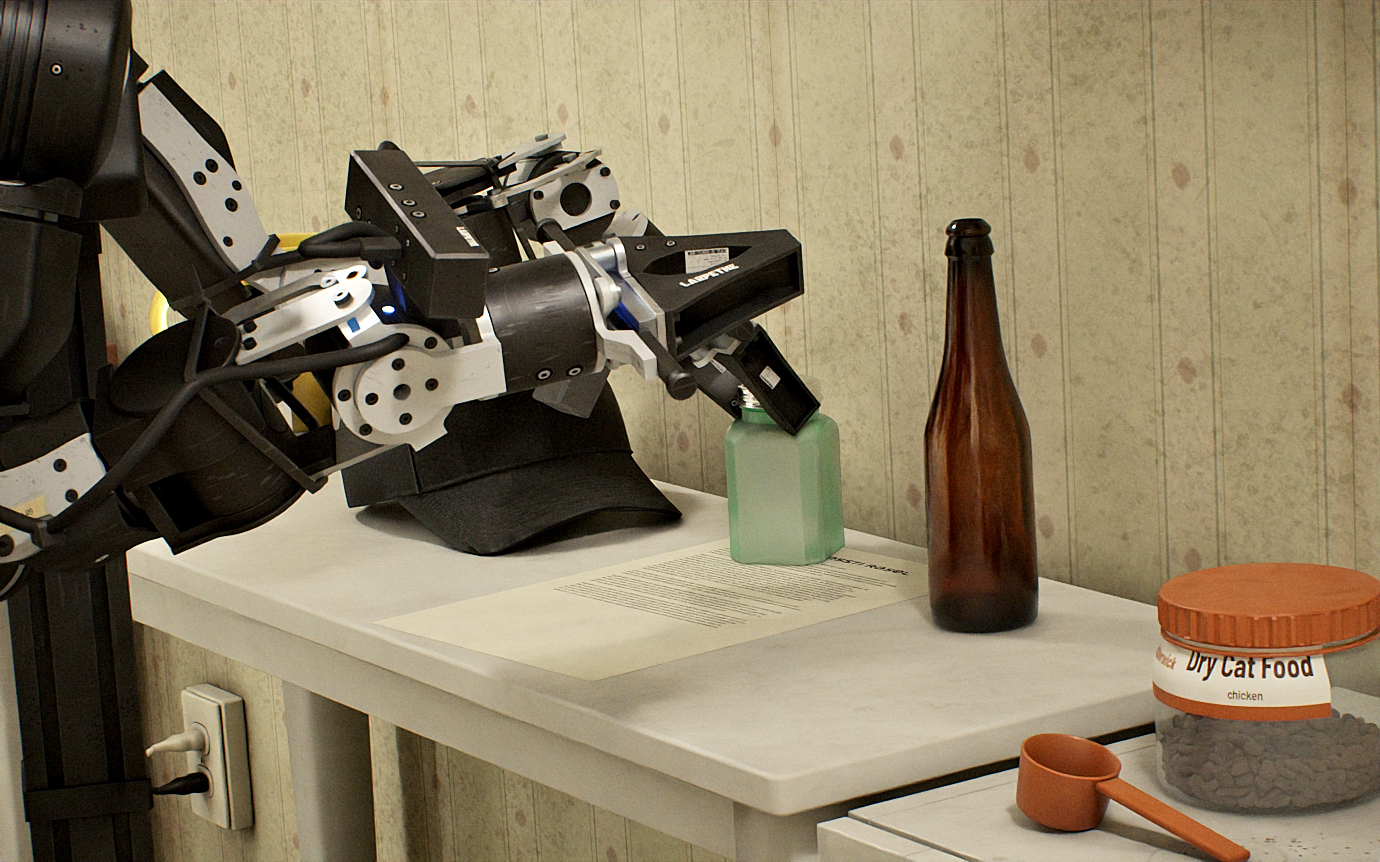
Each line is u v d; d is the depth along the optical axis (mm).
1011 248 2082
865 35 2169
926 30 2117
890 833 1679
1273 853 1612
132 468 1499
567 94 2472
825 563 2144
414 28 2639
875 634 1968
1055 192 2040
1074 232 2031
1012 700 1818
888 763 1743
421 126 2654
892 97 2156
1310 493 1900
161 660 3220
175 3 2975
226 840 3163
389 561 2219
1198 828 1615
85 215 1691
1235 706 1656
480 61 2565
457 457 2254
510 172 2038
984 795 1725
